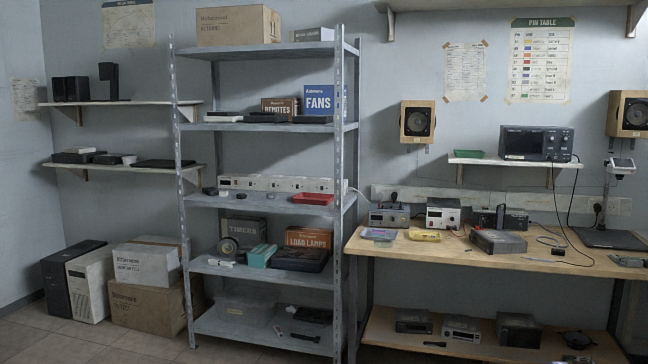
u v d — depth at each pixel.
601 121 1.970
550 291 2.186
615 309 2.032
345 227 2.445
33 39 2.751
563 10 1.926
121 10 2.592
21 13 2.648
